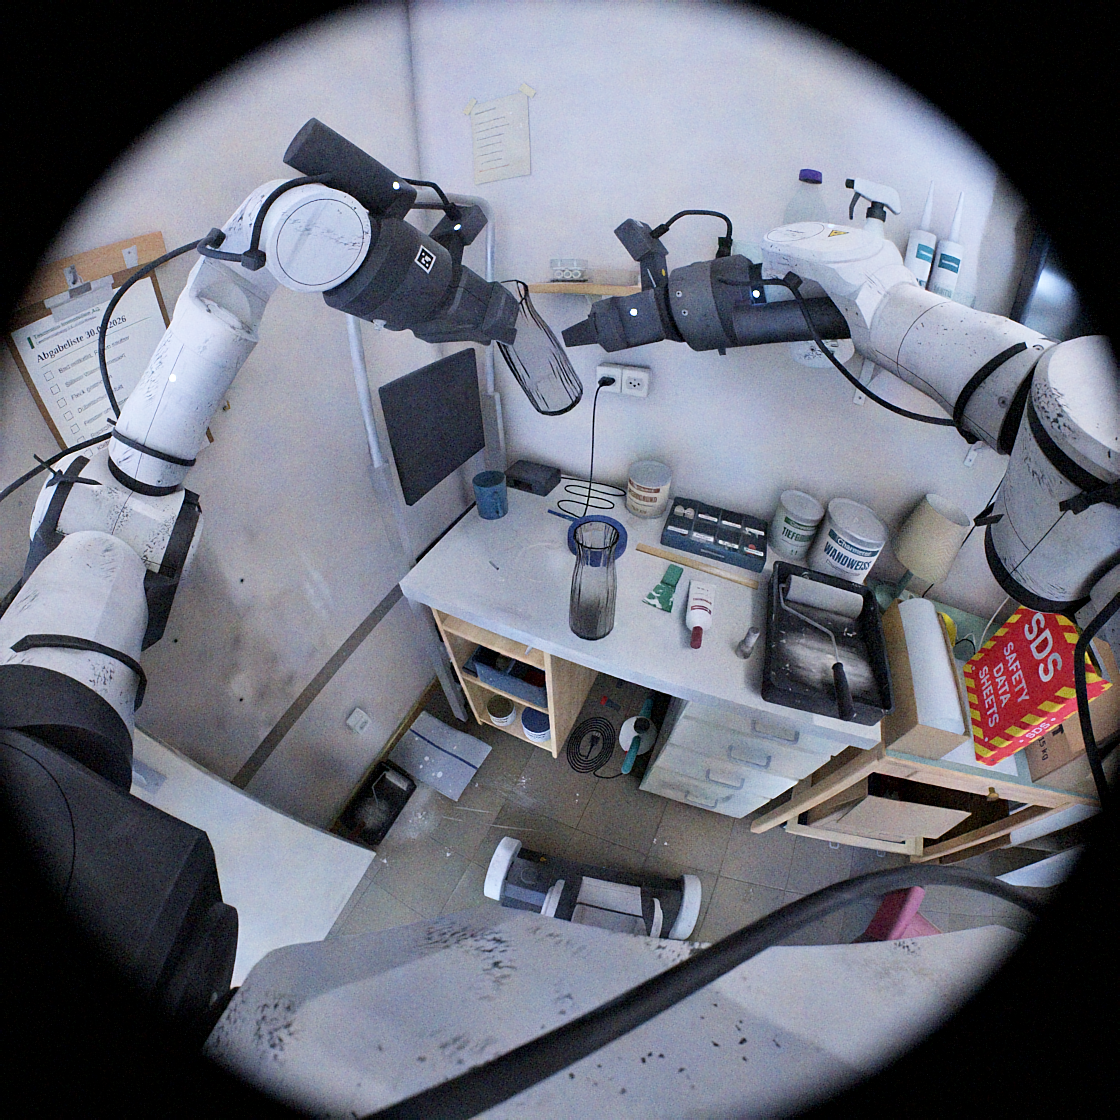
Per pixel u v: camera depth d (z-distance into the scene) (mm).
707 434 856
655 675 633
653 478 884
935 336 131
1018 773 394
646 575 803
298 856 676
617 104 422
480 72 421
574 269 593
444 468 876
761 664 631
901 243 386
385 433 927
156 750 368
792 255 192
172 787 389
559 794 1194
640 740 1196
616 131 466
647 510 922
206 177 282
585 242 665
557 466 1109
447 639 1023
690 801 976
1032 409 74
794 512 751
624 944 68
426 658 1399
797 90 285
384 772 1210
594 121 461
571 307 785
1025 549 102
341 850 835
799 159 377
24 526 239
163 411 167
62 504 128
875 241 148
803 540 777
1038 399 68
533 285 607
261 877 561
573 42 339
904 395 563
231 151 287
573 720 1357
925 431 577
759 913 822
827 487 785
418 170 627
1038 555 94
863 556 668
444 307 278
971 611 725
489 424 1007
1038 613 393
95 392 277
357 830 1005
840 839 854
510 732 1304
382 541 1040
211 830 455
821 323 209
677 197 527
